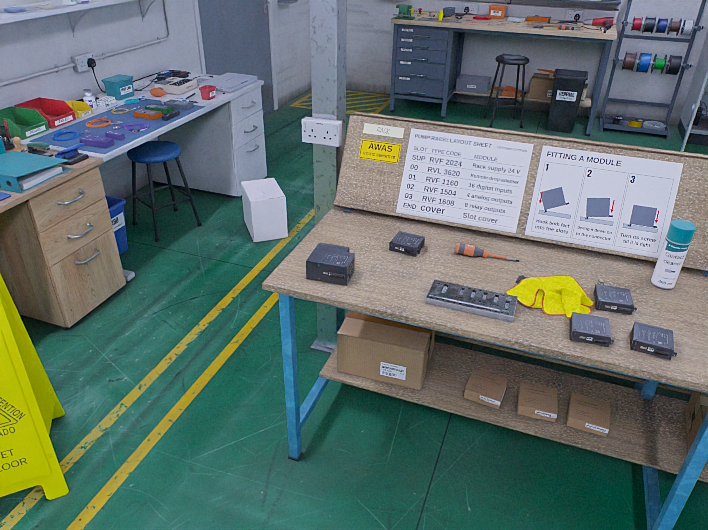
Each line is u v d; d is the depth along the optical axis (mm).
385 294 1637
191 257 3339
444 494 1996
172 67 4235
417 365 2124
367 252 1840
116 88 3434
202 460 2104
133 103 3425
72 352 2607
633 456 1933
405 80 5649
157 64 4074
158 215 3794
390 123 2029
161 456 2117
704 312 1586
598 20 5136
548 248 1880
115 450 2137
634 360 1408
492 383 2154
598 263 1803
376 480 2041
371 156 2053
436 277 1719
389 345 2116
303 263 1776
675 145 5128
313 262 1663
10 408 1792
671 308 1600
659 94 5516
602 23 5130
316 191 2250
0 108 3000
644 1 5193
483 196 1938
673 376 1361
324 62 1979
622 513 1943
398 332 2170
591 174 1834
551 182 1871
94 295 2827
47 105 3167
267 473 2060
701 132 5088
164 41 4097
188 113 3271
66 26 3288
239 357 2595
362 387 2208
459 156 1959
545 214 1880
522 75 5288
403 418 2295
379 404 2359
